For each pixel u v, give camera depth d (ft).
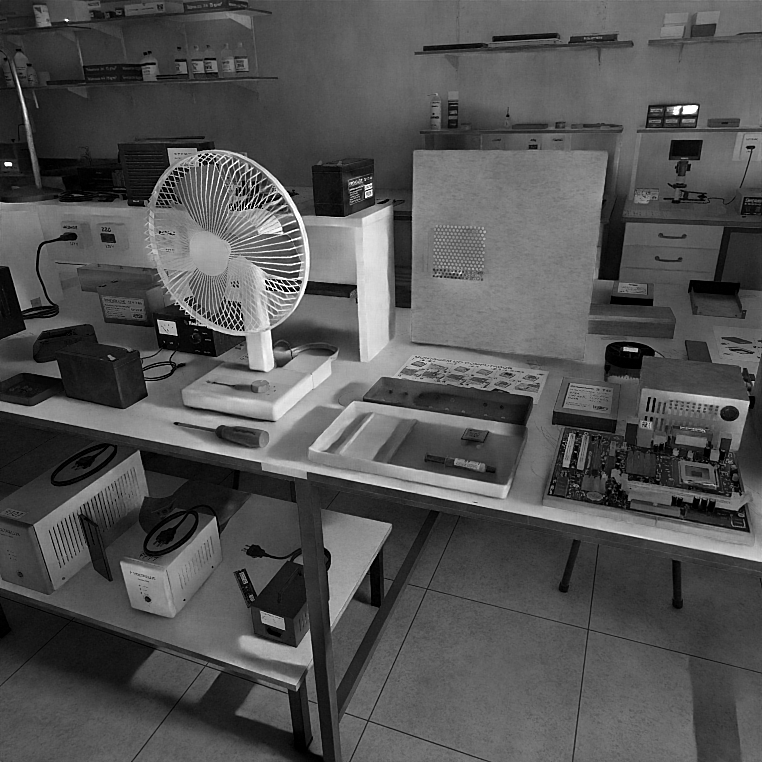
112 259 5.482
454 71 11.265
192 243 3.326
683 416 3.215
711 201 10.219
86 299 5.944
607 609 5.711
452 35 11.044
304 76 12.286
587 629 5.507
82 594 4.877
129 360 3.784
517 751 4.513
